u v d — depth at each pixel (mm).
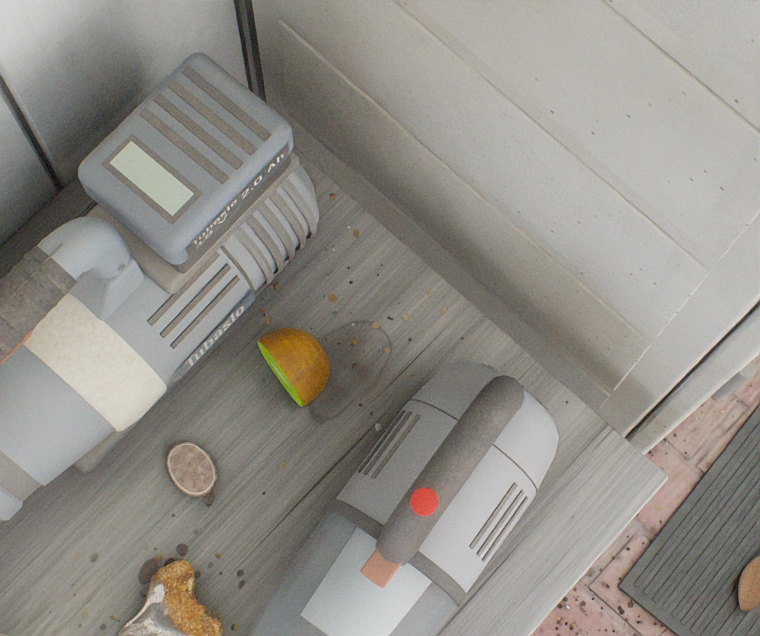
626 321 914
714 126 635
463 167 909
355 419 964
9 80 834
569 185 806
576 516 956
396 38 825
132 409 871
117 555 931
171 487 944
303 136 1117
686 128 655
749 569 1750
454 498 848
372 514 847
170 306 857
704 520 1767
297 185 889
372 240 997
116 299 833
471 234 1001
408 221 1088
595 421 973
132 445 950
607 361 998
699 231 729
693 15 578
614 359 983
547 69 713
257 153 804
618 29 631
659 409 1011
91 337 838
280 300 982
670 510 1774
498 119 807
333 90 979
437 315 986
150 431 953
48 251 755
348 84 947
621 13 624
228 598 928
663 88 642
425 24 786
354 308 983
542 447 879
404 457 860
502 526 872
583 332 987
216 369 966
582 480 962
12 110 866
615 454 968
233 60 1075
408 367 975
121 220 808
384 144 988
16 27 797
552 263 925
